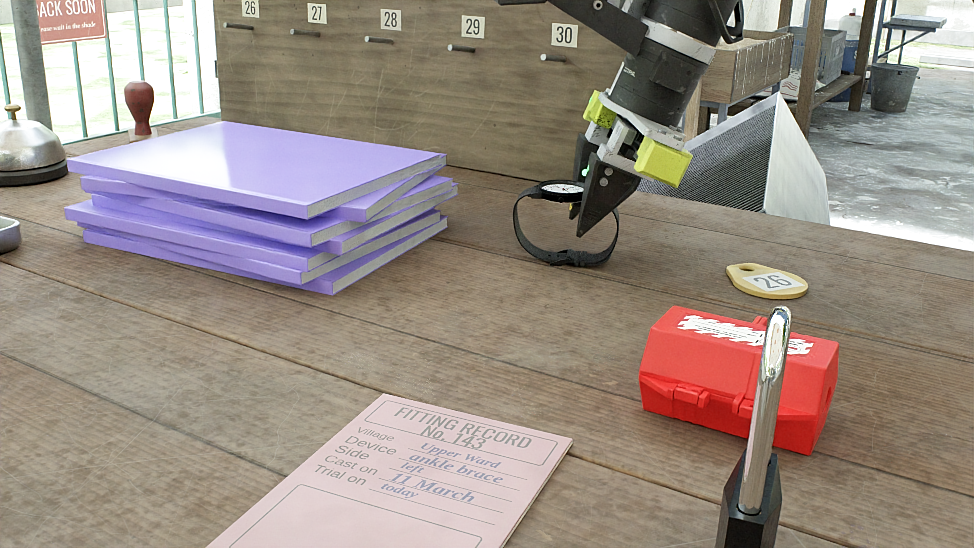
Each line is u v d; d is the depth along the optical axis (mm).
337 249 603
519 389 492
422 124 943
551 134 868
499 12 858
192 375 496
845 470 424
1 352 514
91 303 584
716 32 608
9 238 663
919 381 512
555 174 878
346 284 624
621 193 626
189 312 575
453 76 906
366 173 658
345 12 952
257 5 1012
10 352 515
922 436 455
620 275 658
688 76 602
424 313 584
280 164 676
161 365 506
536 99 865
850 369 524
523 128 882
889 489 410
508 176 911
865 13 5372
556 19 830
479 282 638
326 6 963
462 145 924
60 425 442
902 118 5427
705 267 679
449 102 917
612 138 623
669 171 577
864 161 4331
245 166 668
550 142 871
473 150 919
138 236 669
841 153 4476
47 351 518
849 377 514
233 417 455
